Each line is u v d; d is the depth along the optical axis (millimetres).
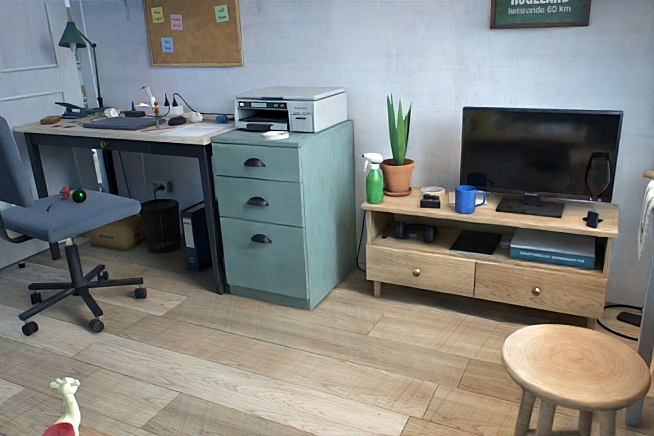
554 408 1197
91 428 1125
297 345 2153
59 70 3148
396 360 2033
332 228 2513
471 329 2212
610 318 2249
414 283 2341
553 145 2064
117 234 3121
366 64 2513
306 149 2207
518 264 2138
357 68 2538
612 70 2098
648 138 2117
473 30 2268
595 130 1986
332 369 1995
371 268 2411
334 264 2578
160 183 3243
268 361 2058
